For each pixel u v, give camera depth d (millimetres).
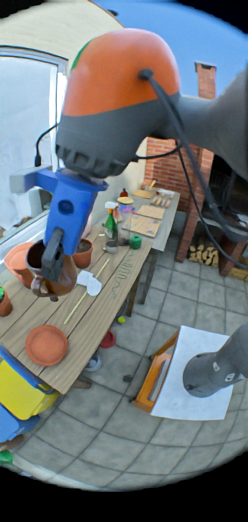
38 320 523
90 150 135
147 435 479
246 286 1638
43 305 581
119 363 1068
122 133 127
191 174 1988
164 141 1898
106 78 82
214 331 1222
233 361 261
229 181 1392
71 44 333
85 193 167
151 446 368
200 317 1385
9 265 576
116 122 116
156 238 1192
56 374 363
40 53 279
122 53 60
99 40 54
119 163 156
